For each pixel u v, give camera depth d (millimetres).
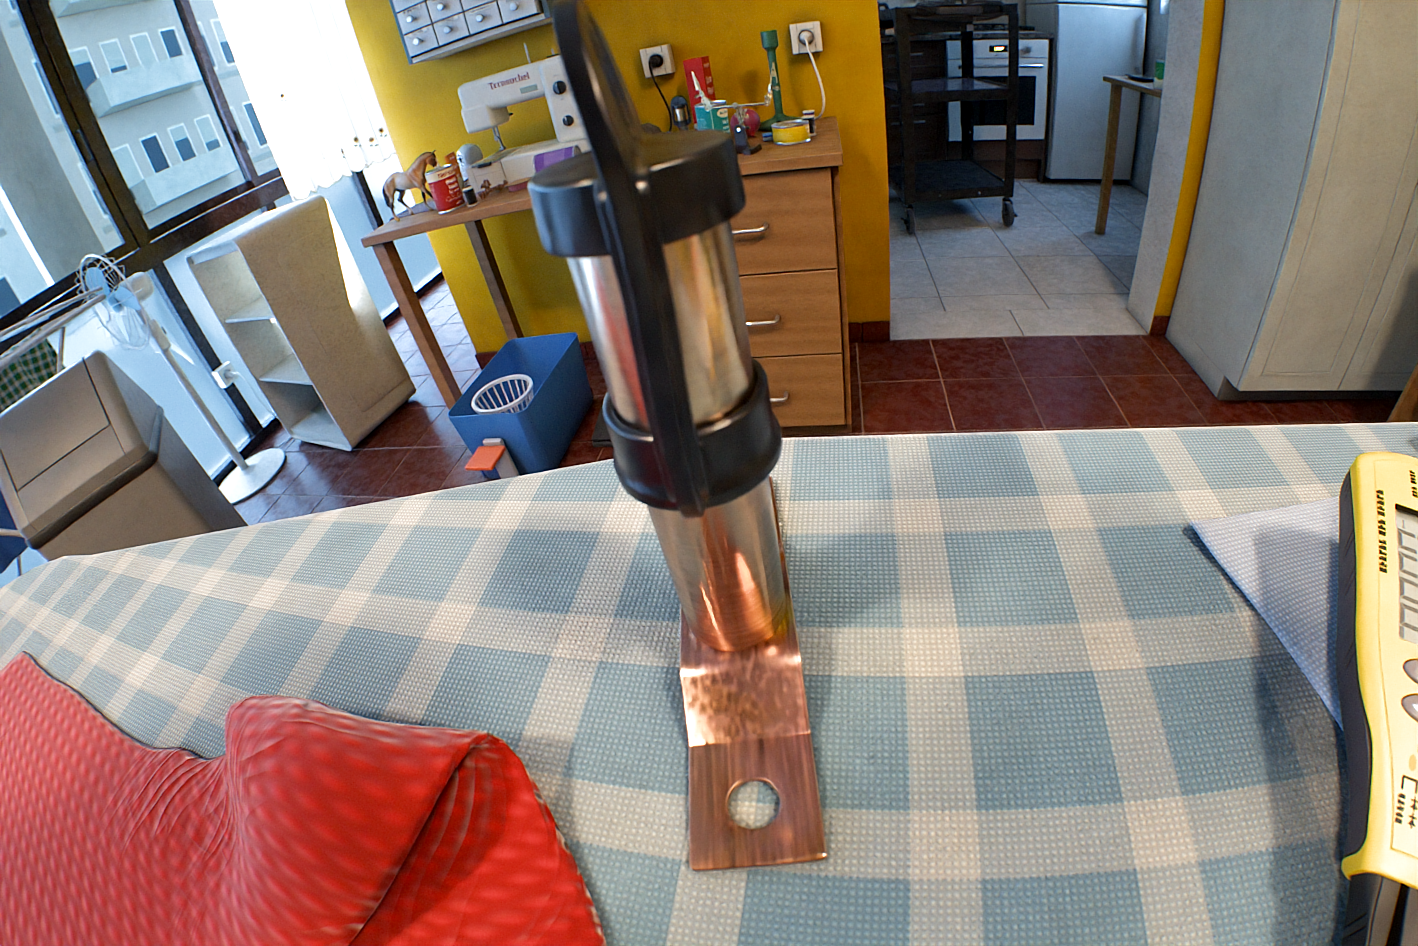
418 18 1290
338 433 1995
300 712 110
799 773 110
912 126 2383
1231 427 165
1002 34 2620
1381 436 141
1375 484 94
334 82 2323
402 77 1563
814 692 126
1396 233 902
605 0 1370
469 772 113
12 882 86
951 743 110
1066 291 2020
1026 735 108
